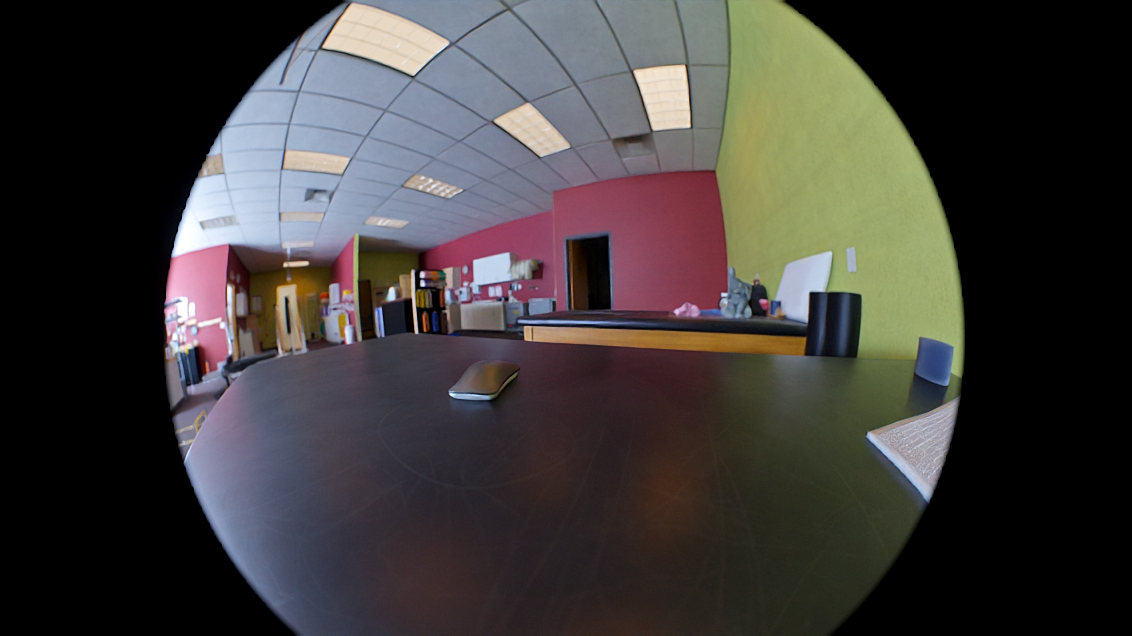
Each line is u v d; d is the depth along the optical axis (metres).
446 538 0.072
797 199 0.890
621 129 2.403
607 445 0.151
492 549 0.071
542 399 0.233
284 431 0.107
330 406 0.178
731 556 0.052
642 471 0.120
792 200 0.960
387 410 0.192
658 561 0.061
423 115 1.689
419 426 0.170
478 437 0.162
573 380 0.287
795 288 0.936
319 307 6.855
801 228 0.938
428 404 0.214
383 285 7.504
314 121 0.828
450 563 0.060
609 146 2.855
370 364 0.364
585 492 0.108
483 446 0.150
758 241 1.809
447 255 7.855
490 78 1.383
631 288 4.210
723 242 3.303
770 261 1.573
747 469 0.101
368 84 0.842
